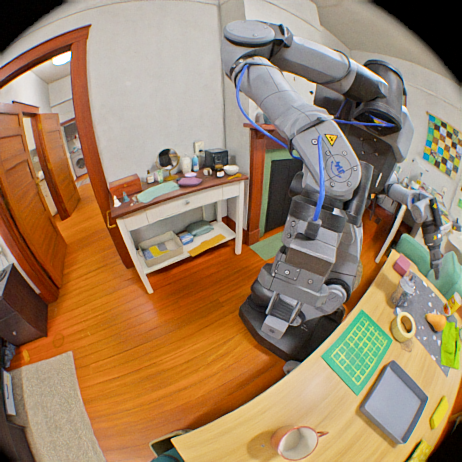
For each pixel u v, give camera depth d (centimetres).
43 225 141.5
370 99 16.9
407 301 46.4
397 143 24.1
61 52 33.1
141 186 115.5
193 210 174.4
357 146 34.3
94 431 59.7
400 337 35.8
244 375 98.6
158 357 108.1
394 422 17.2
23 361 80.9
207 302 141.3
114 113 89.2
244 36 13.0
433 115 66.3
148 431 68.6
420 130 104.2
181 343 116.4
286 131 18.4
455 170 74.9
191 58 84.7
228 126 134.4
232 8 46.7
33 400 58.1
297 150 19.1
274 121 21.2
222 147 149.5
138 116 99.8
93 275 163.4
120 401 81.4
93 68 57.5
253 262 170.9
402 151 25.0
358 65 12.9
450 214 107.5
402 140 23.0
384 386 27.6
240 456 22.9
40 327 102.6
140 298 144.3
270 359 105.3
